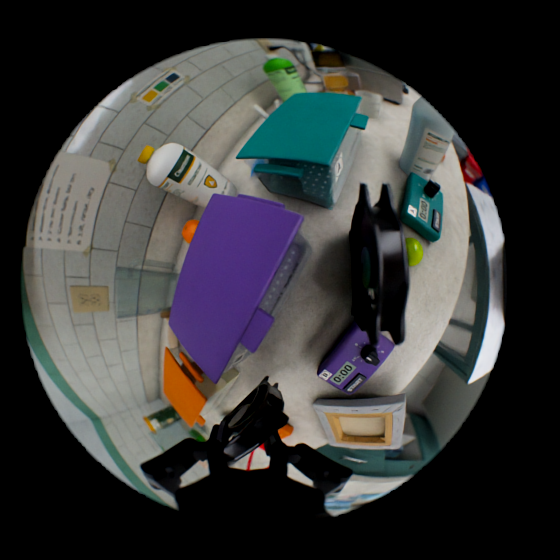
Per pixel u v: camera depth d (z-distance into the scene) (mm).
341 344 157
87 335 176
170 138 166
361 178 160
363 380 130
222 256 141
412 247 108
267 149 120
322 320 194
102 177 101
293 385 208
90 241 143
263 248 120
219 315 142
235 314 132
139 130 96
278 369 222
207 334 151
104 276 206
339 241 184
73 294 126
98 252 173
